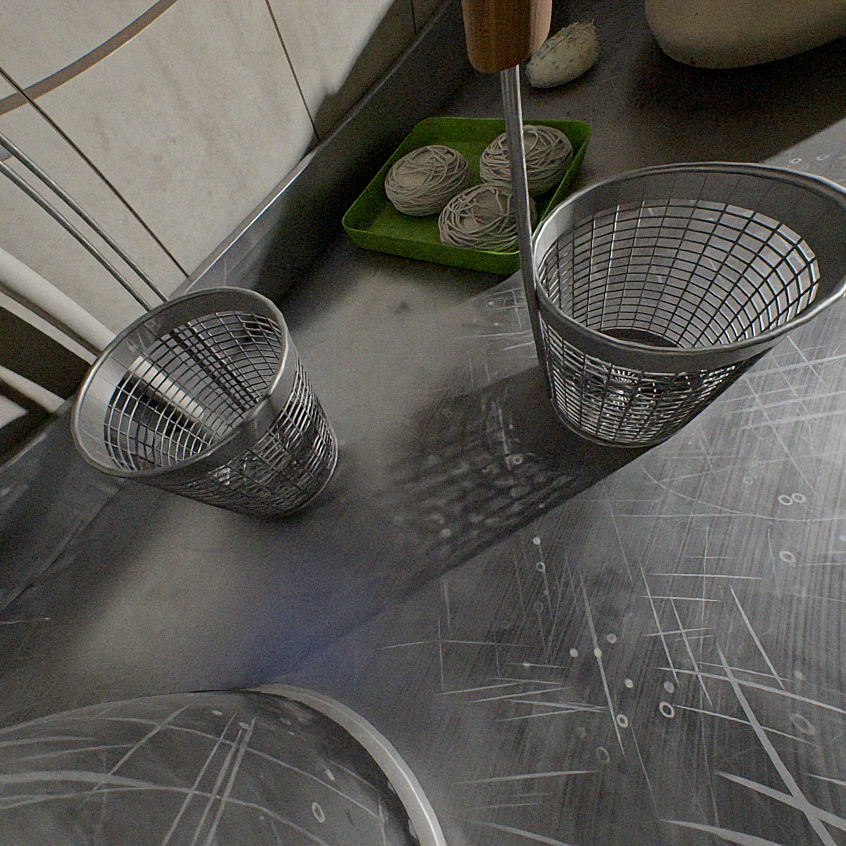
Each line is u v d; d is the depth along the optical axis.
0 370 0.299
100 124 0.302
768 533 0.260
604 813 0.219
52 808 0.107
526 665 0.252
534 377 0.346
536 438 0.320
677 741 0.225
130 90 0.310
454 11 0.546
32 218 0.288
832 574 0.247
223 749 0.149
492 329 0.380
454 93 0.597
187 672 0.291
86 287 0.320
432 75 0.547
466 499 0.308
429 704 0.252
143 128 0.320
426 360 0.379
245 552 0.325
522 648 0.256
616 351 0.202
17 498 0.320
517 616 0.265
